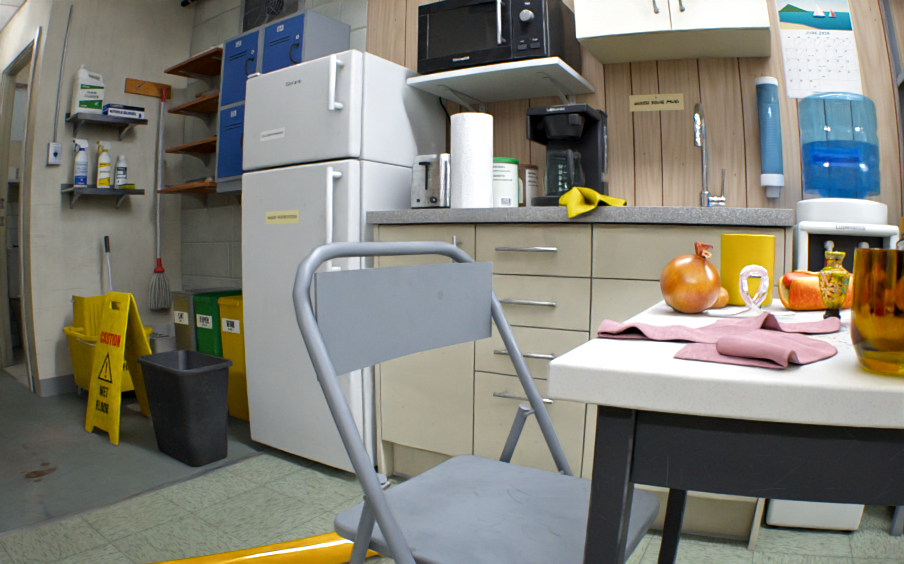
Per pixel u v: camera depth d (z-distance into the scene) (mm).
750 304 590
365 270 754
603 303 1490
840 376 314
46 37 2396
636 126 1941
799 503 1337
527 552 655
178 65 2865
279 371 2018
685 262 635
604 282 1485
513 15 1732
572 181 1653
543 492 834
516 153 2192
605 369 379
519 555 648
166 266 3296
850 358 363
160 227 3240
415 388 1819
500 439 1673
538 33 1694
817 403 303
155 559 1257
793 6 1578
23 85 3695
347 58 1771
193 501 1636
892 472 299
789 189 1674
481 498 819
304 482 1868
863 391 286
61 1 2425
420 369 1804
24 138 2502
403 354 839
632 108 1940
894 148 1451
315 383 1926
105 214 2895
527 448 1629
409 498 818
